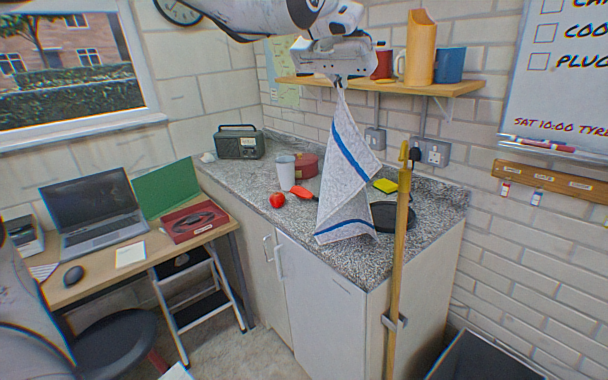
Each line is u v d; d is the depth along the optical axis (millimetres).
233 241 1439
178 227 1360
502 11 800
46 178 1380
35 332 225
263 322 1716
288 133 1827
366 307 842
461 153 1017
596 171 756
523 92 809
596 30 665
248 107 1915
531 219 914
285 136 1804
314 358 1264
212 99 1752
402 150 598
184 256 1641
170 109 1625
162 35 1497
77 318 1649
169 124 1645
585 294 867
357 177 761
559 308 934
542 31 737
